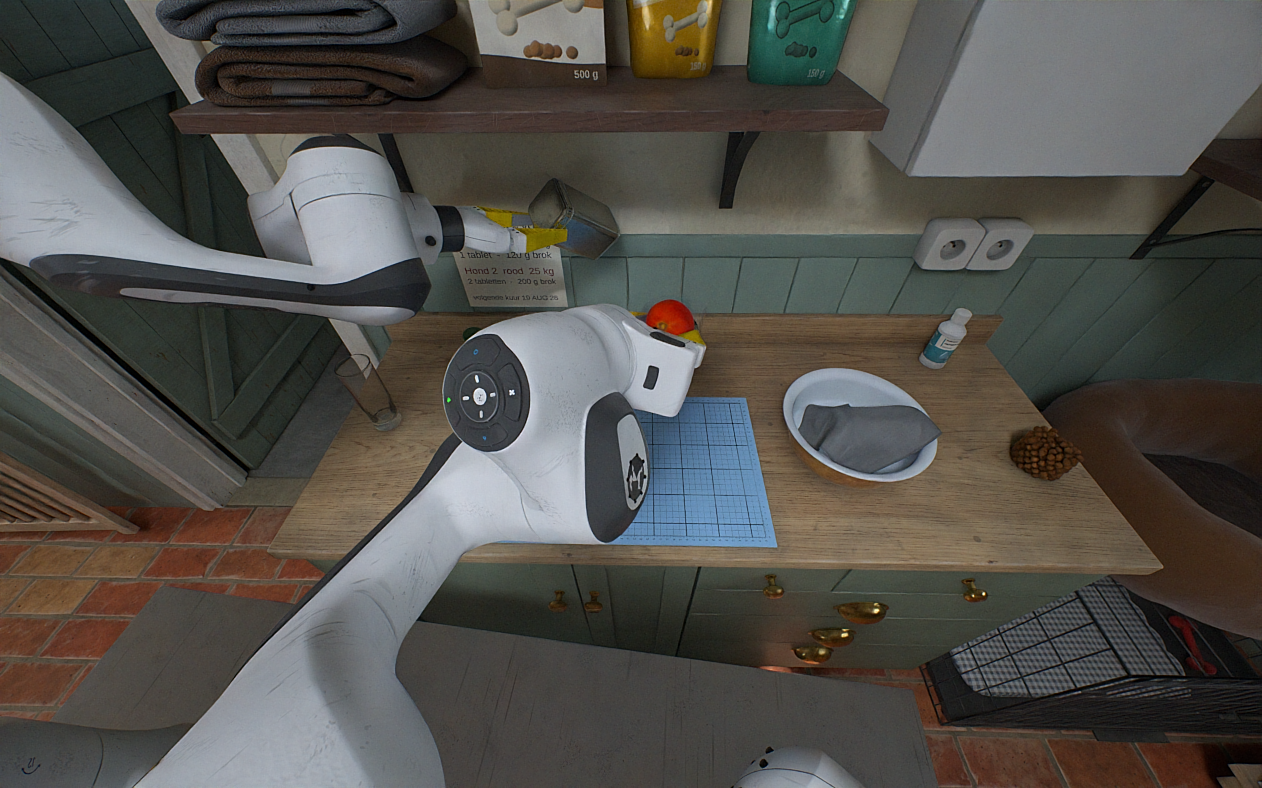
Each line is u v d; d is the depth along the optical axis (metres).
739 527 0.681
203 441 1.581
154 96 1.384
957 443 0.789
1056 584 0.730
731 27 0.606
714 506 0.706
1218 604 0.705
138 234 0.294
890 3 0.585
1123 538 0.665
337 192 0.403
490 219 0.610
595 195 0.779
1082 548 0.655
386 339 1.027
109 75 1.264
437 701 0.581
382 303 0.422
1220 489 0.940
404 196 0.533
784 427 0.818
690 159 0.733
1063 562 0.642
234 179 1.685
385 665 0.201
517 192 0.777
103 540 1.579
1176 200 0.764
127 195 0.294
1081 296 0.899
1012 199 0.767
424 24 0.479
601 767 0.534
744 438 0.798
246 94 0.490
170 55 0.637
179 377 1.467
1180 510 0.715
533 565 0.720
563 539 0.316
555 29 0.511
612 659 0.612
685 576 0.740
